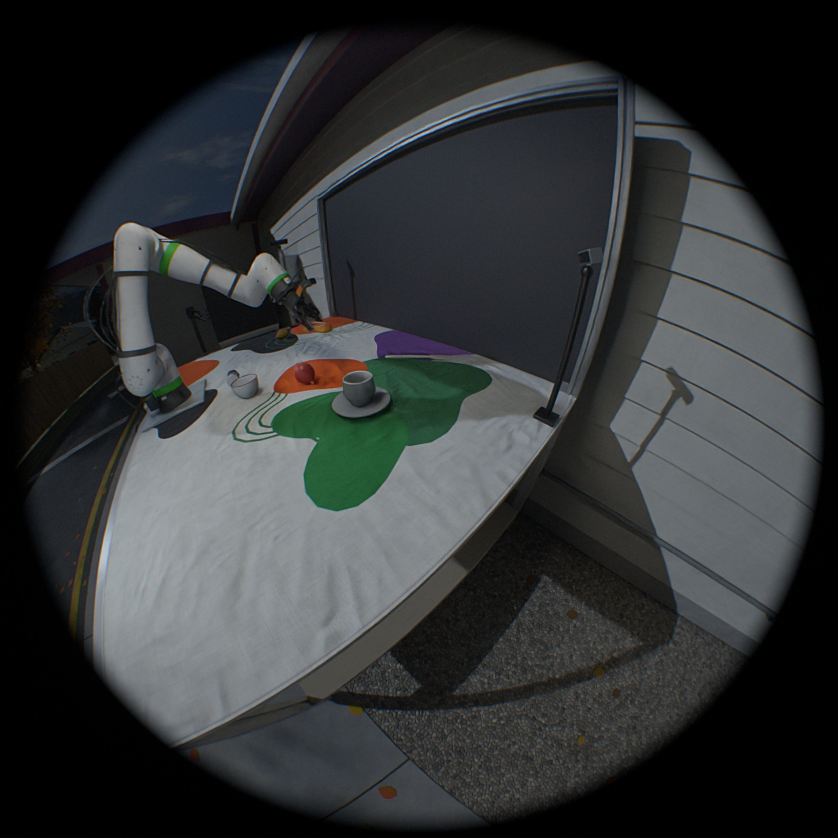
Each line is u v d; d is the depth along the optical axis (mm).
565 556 1051
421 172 656
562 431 909
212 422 571
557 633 745
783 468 240
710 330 357
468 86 381
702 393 439
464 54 275
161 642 145
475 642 768
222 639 181
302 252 1893
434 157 584
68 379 2933
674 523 613
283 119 640
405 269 992
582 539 1029
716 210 197
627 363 609
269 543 308
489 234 643
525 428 541
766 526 292
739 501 381
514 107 313
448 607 905
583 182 361
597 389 730
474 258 732
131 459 423
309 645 201
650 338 516
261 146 841
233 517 336
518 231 572
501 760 353
